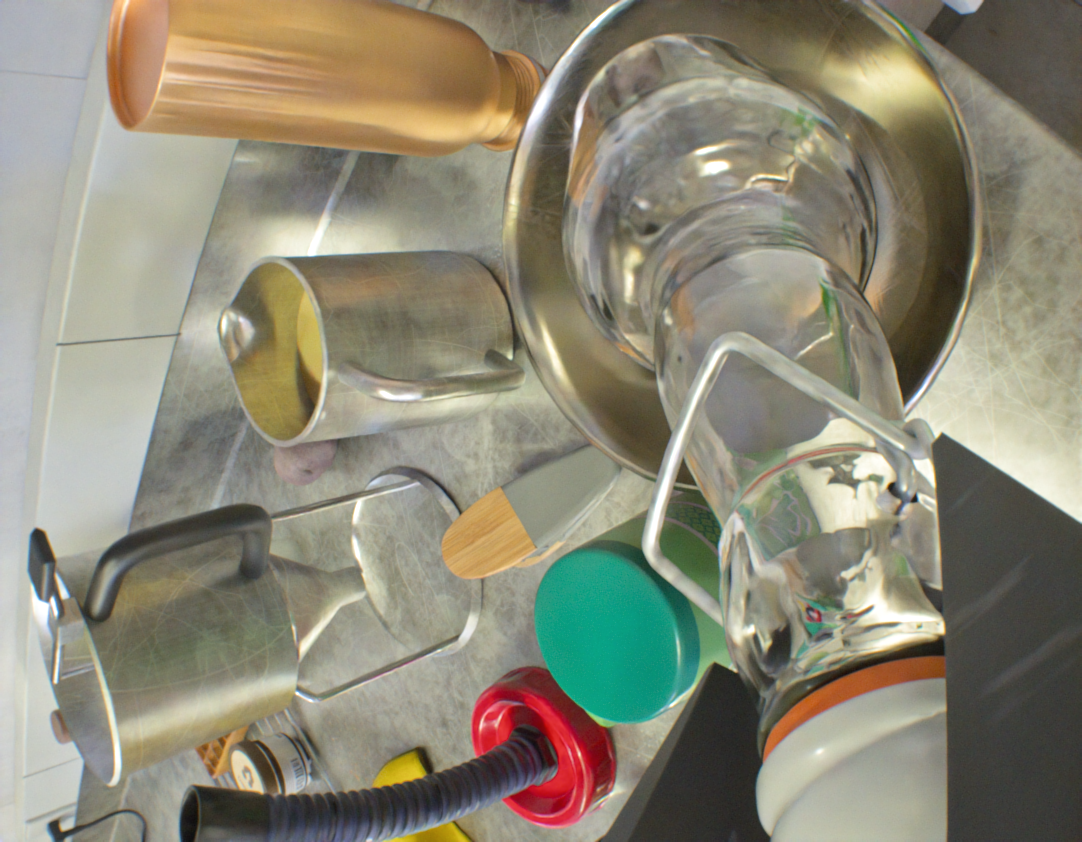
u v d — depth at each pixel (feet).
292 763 2.334
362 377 1.220
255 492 2.372
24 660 2.438
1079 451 0.924
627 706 1.033
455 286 1.470
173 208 1.539
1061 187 0.891
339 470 2.040
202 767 3.134
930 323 0.924
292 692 1.436
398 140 1.168
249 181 1.692
